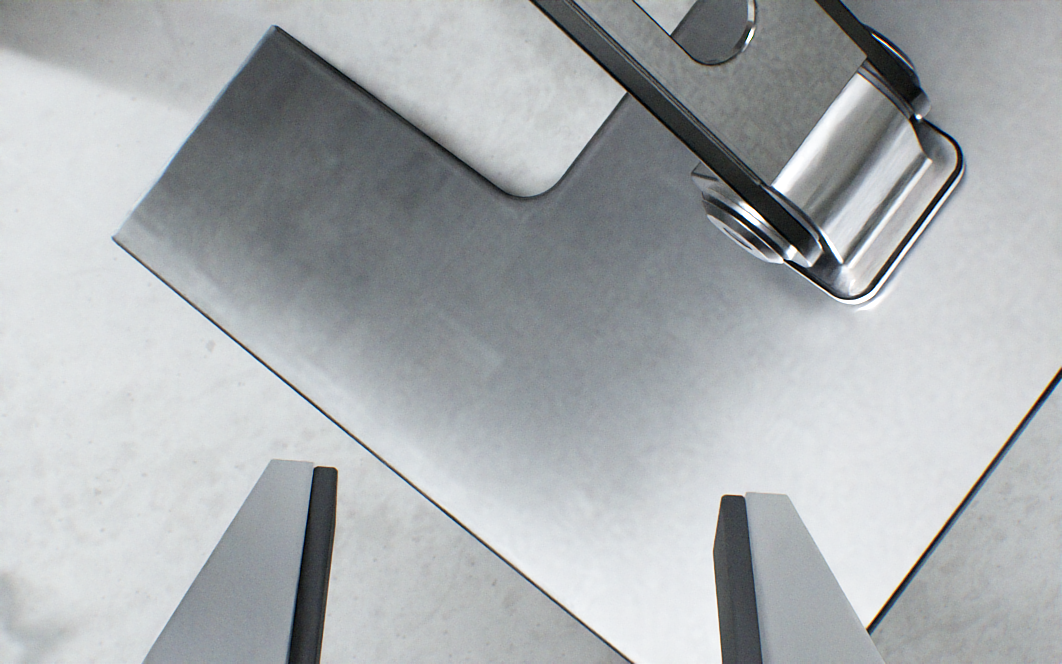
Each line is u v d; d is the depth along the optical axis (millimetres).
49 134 380
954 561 495
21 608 403
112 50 380
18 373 390
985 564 499
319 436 419
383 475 427
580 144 424
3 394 390
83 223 387
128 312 395
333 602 430
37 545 401
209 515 414
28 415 393
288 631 174
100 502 403
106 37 379
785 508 194
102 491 403
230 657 171
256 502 189
